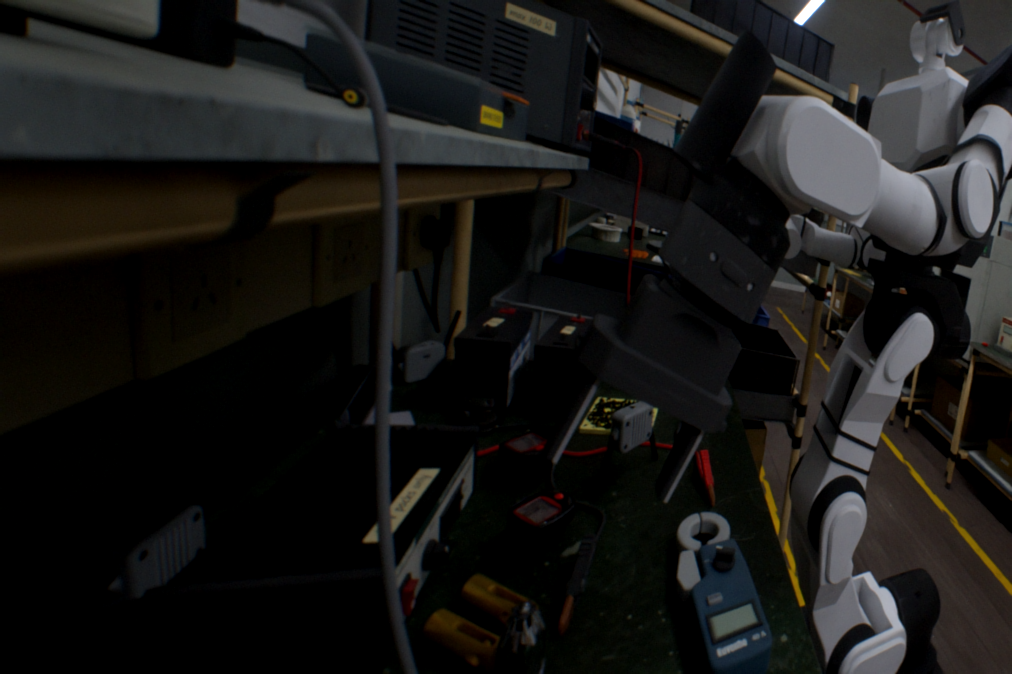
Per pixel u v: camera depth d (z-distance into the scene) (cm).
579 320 69.1
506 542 39.3
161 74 11.4
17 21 10.1
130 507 29.3
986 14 353.3
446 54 49.8
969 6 349.7
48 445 24.0
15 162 7.8
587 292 118.3
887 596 106.4
